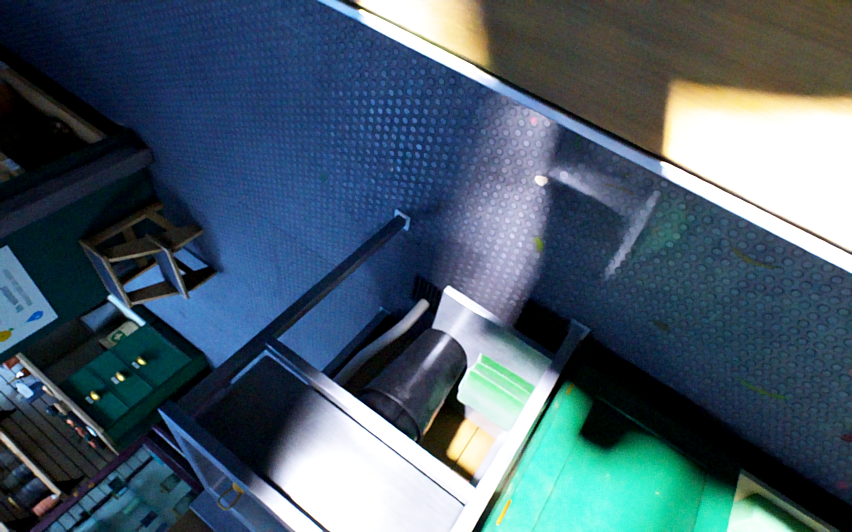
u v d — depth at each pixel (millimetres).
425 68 1244
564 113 138
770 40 102
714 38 107
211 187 2283
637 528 1136
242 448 1120
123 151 2357
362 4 153
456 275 1652
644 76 119
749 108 111
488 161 1302
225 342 3578
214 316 3370
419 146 1409
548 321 1530
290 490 1082
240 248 2493
